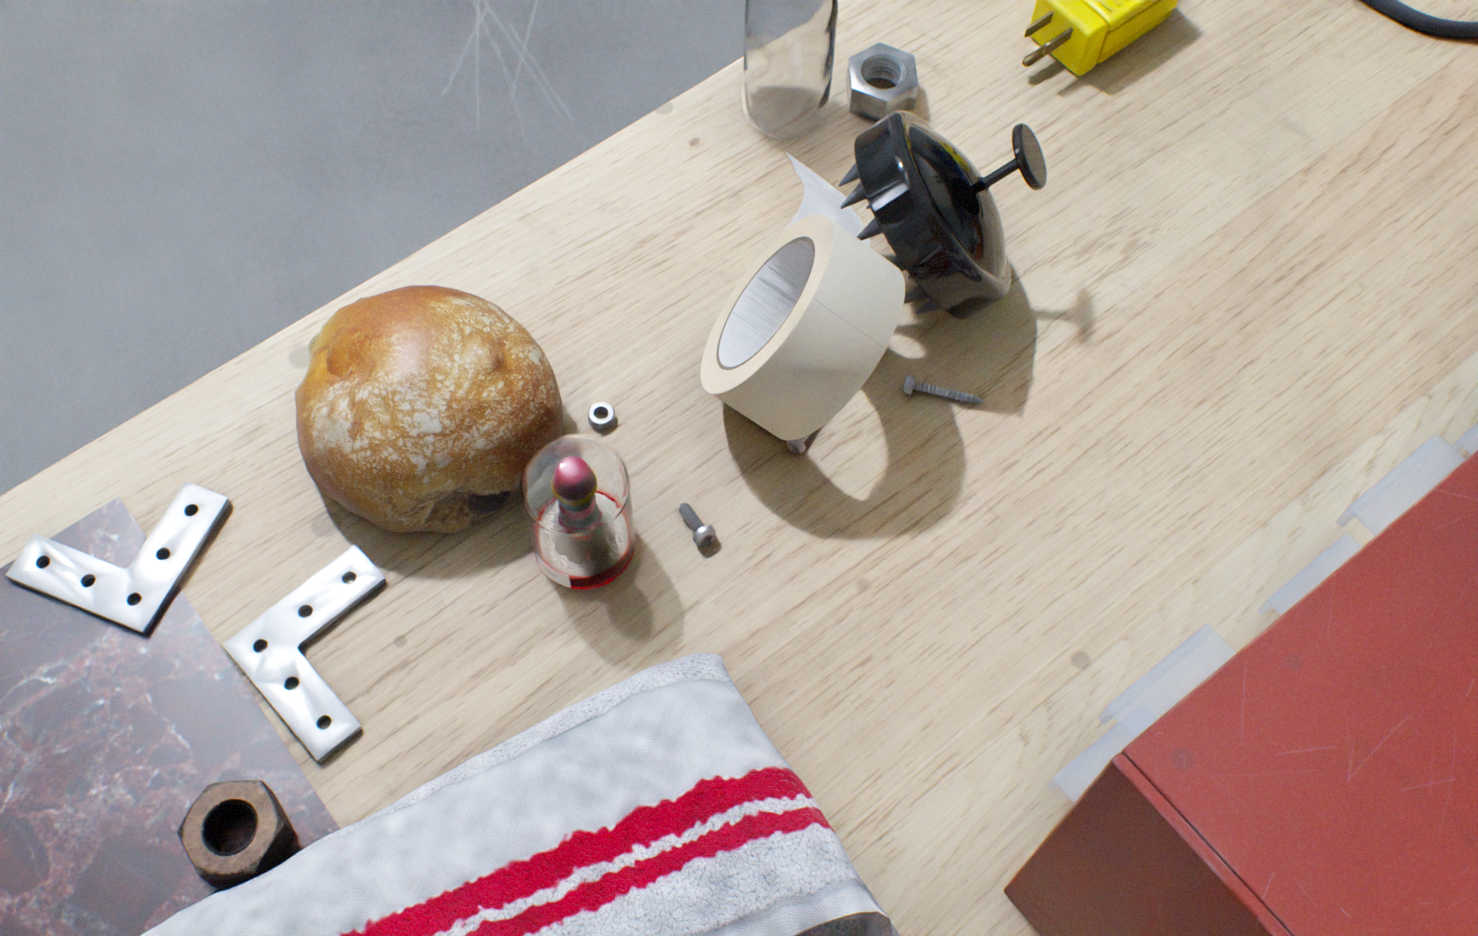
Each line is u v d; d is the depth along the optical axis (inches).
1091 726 21.70
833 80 27.37
